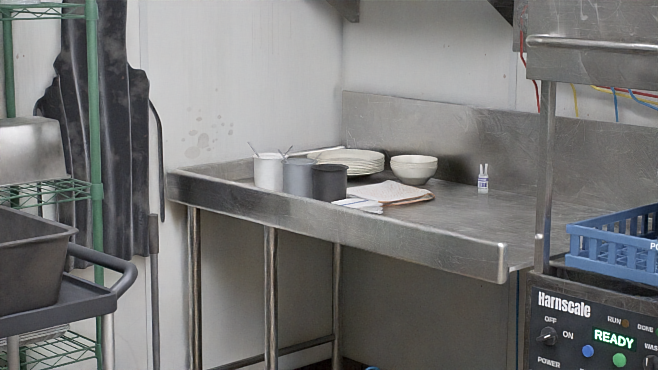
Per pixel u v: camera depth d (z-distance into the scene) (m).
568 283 2.691
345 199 3.317
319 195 3.350
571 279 2.888
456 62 3.785
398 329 4.127
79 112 3.401
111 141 3.514
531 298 2.770
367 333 4.244
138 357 3.741
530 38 2.581
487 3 3.664
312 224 3.198
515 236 3.066
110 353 2.387
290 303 4.158
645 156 3.284
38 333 3.070
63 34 3.336
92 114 2.966
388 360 4.182
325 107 4.141
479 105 3.738
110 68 3.471
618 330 2.604
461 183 3.787
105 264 2.487
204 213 3.841
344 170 3.349
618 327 2.603
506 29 3.623
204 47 3.747
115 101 3.492
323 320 4.282
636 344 2.574
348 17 4.053
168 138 3.701
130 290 3.684
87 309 2.324
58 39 3.390
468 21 3.728
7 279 2.247
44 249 2.285
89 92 2.959
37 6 2.827
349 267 4.270
